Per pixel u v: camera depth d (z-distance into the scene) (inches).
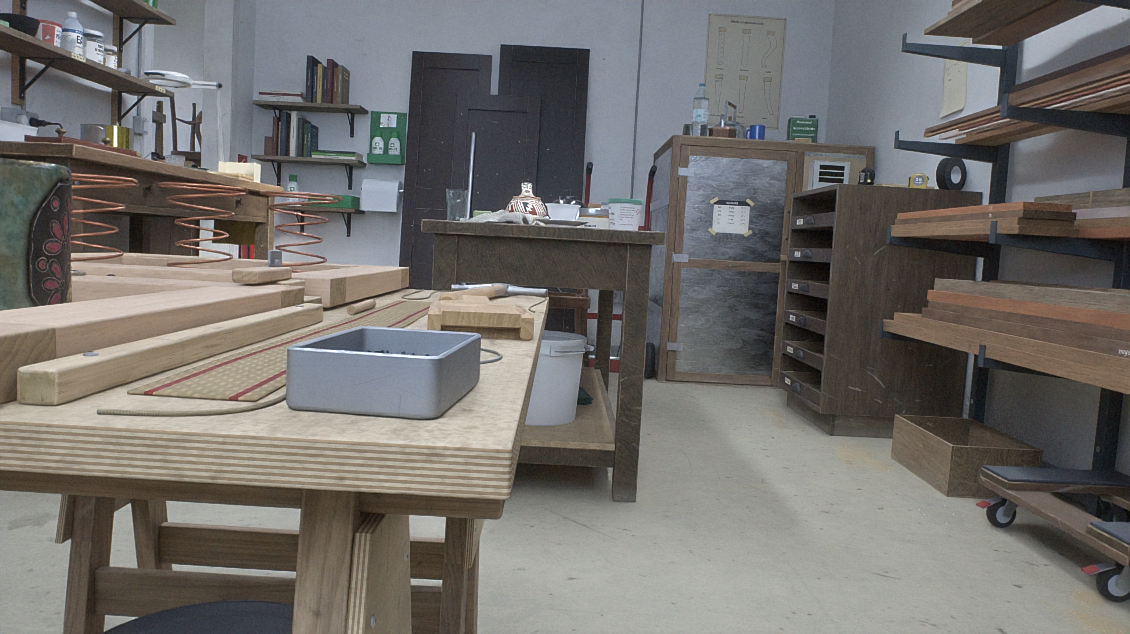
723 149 163.61
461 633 39.64
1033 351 79.30
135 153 95.46
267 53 197.17
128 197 94.70
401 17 196.45
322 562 16.15
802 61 197.34
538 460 87.14
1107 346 68.91
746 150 163.62
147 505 45.22
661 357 167.19
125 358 15.00
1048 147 105.57
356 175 199.72
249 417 13.02
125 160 90.59
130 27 140.25
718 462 105.72
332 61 189.61
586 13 196.37
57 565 62.60
